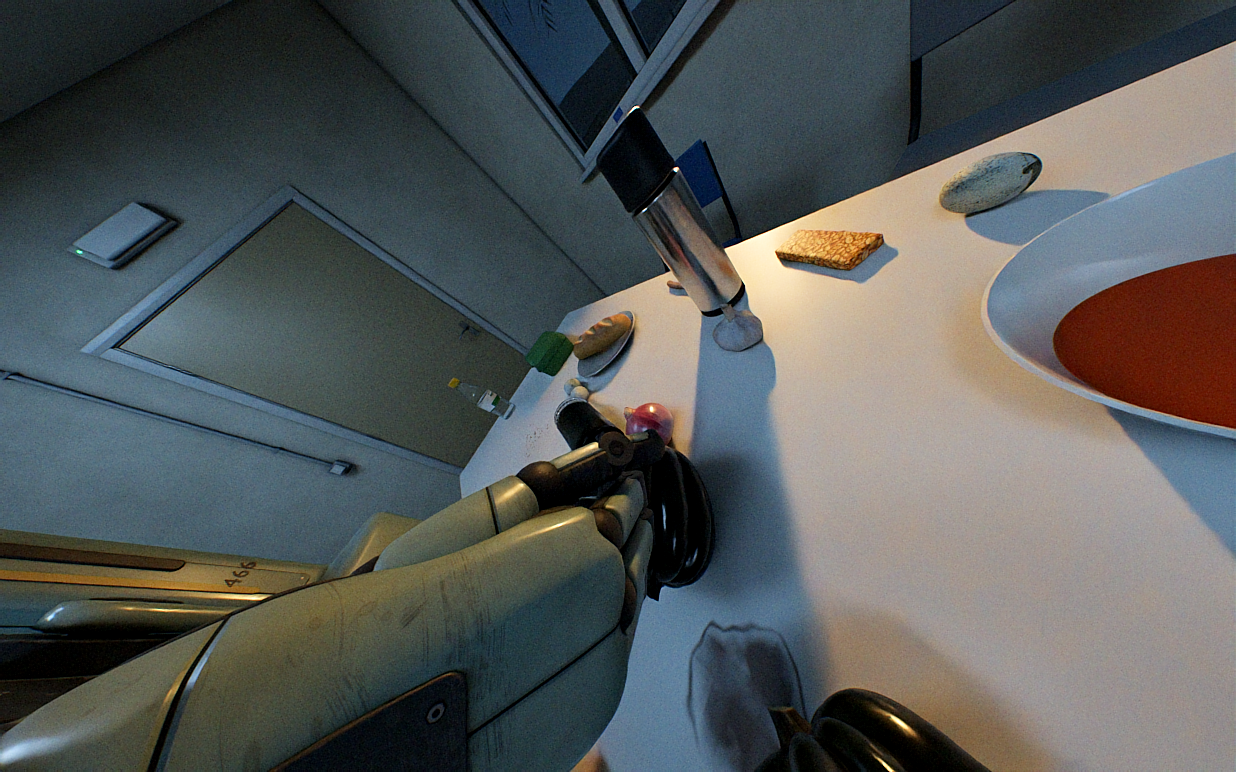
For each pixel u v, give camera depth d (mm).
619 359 562
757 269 401
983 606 132
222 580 351
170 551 342
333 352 1576
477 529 70
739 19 826
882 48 752
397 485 1800
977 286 203
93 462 1163
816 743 97
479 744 52
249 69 1330
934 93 775
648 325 553
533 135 1518
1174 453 120
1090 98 445
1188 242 126
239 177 1335
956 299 207
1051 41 637
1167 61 401
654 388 420
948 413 177
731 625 196
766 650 176
